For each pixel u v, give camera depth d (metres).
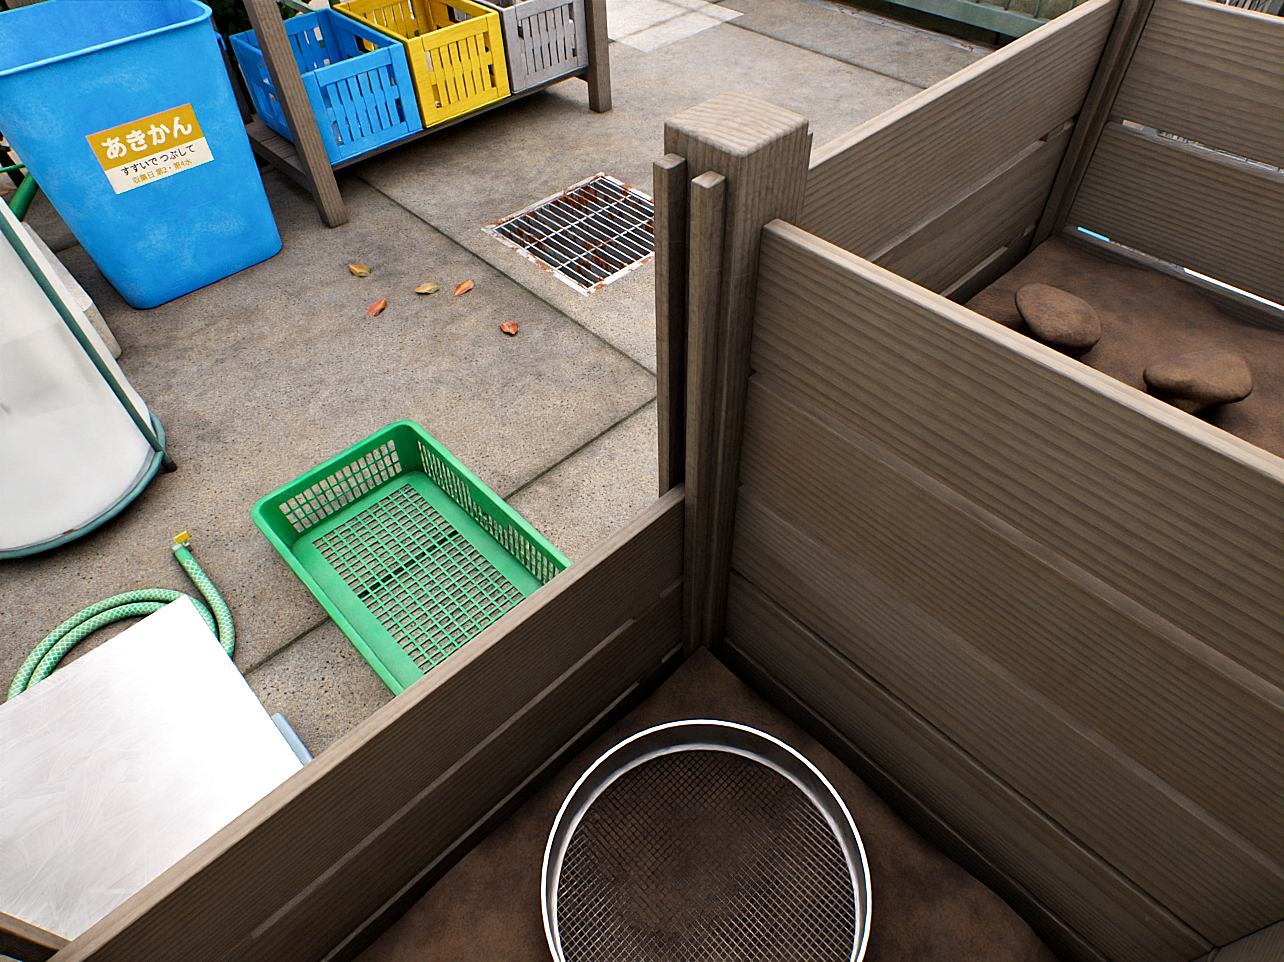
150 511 1.381
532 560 1.295
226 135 1.674
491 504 1.260
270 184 2.143
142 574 1.292
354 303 1.775
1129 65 0.950
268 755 0.787
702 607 0.946
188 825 0.743
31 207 2.087
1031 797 0.722
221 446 1.484
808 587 0.809
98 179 1.556
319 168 1.882
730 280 0.603
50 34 1.624
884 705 0.823
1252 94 0.880
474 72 2.065
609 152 2.225
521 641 0.725
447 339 1.683
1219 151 1.773
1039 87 0.875
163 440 1.430
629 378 1.588
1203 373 0.817
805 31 2.794
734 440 0.746
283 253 1.916
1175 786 0.585
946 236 0.914
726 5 2.982
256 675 1.167
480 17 1.997
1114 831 0.662
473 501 1.382
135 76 1.502
